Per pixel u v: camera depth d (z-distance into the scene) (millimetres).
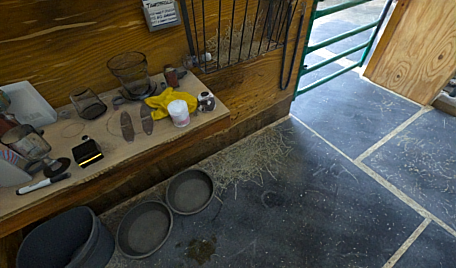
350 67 2217
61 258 1157
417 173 1504
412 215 1300
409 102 2059
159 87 937
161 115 775
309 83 2378
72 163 654
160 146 707
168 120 775
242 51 1130
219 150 1727
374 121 1897
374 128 1836
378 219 1293
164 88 918
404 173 1509
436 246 1175
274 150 1718
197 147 1542
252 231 1280
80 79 850
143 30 870
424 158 1591
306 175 1538
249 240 1245
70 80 833
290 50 1461
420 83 1952
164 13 834
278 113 1896
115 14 784
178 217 1364
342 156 1642
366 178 1496
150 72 996
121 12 791
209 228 1305
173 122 742
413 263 1124
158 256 1209
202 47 1068
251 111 1645
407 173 1508
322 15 1465
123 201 1449
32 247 1026
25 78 751
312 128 1874
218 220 1338
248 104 1569
